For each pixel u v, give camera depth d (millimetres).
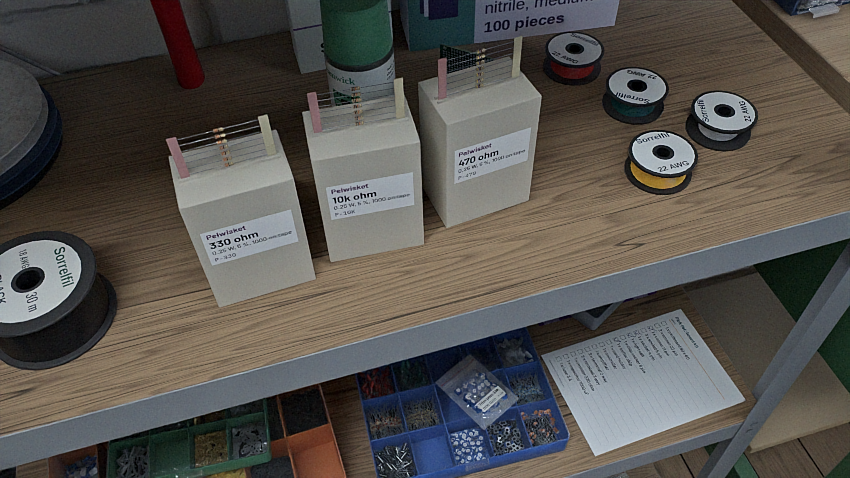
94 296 534
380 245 579
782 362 862
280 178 487
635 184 622
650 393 940
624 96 664
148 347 536
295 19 688
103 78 740
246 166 495
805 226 597
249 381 532
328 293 562
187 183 487
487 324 568
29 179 629
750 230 589
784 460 1416
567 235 592
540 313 579
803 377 1285
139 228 610
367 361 558
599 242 586
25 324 497
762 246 601
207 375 520
